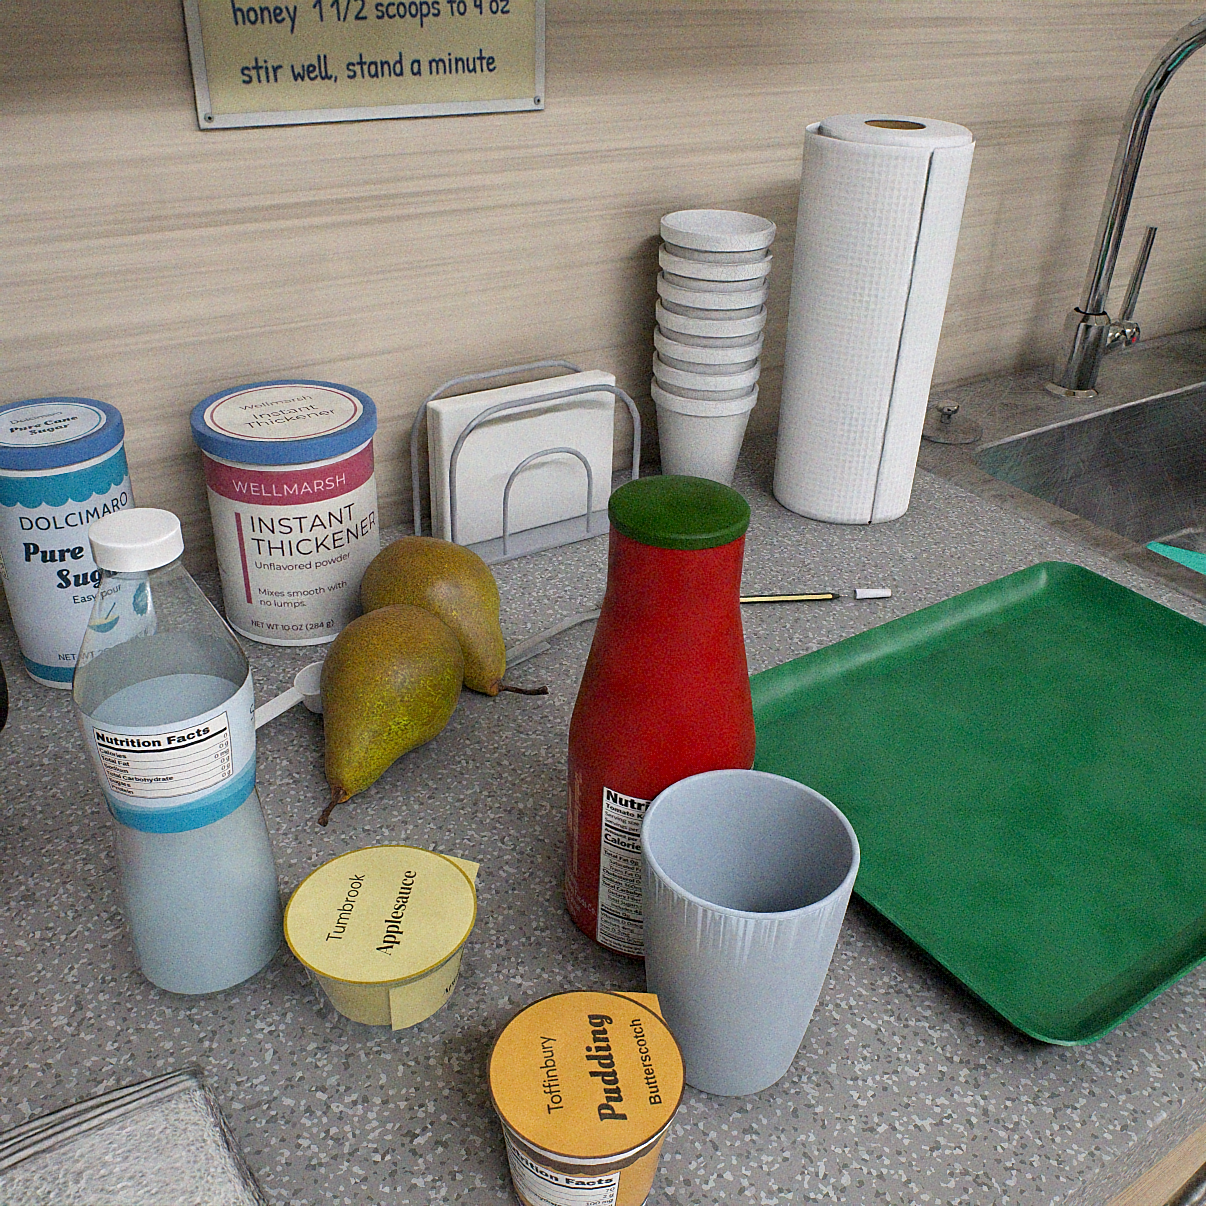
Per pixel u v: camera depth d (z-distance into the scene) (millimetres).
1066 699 703
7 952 512
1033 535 900
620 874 495
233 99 680
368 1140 441
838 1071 475
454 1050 477
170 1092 441
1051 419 1106
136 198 679
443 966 468
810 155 804
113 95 649
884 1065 478
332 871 501
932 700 697
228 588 725
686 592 438
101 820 587
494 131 784
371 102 725
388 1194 423
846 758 646
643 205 876
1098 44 1078
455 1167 433
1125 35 1093
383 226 770
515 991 504
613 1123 383
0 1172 406
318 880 496
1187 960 510
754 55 873
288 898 546
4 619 743
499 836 587
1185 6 1123
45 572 640
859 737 663
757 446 1030
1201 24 967
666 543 427
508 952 523
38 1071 461
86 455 620
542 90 786
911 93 976
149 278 702
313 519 688
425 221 785
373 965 458
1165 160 1212
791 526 898
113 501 646
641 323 924
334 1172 429
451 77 747
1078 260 1204
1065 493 1147
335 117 718
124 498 655
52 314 681
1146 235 1128
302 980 505
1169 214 1258
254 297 743
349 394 729
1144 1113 463
